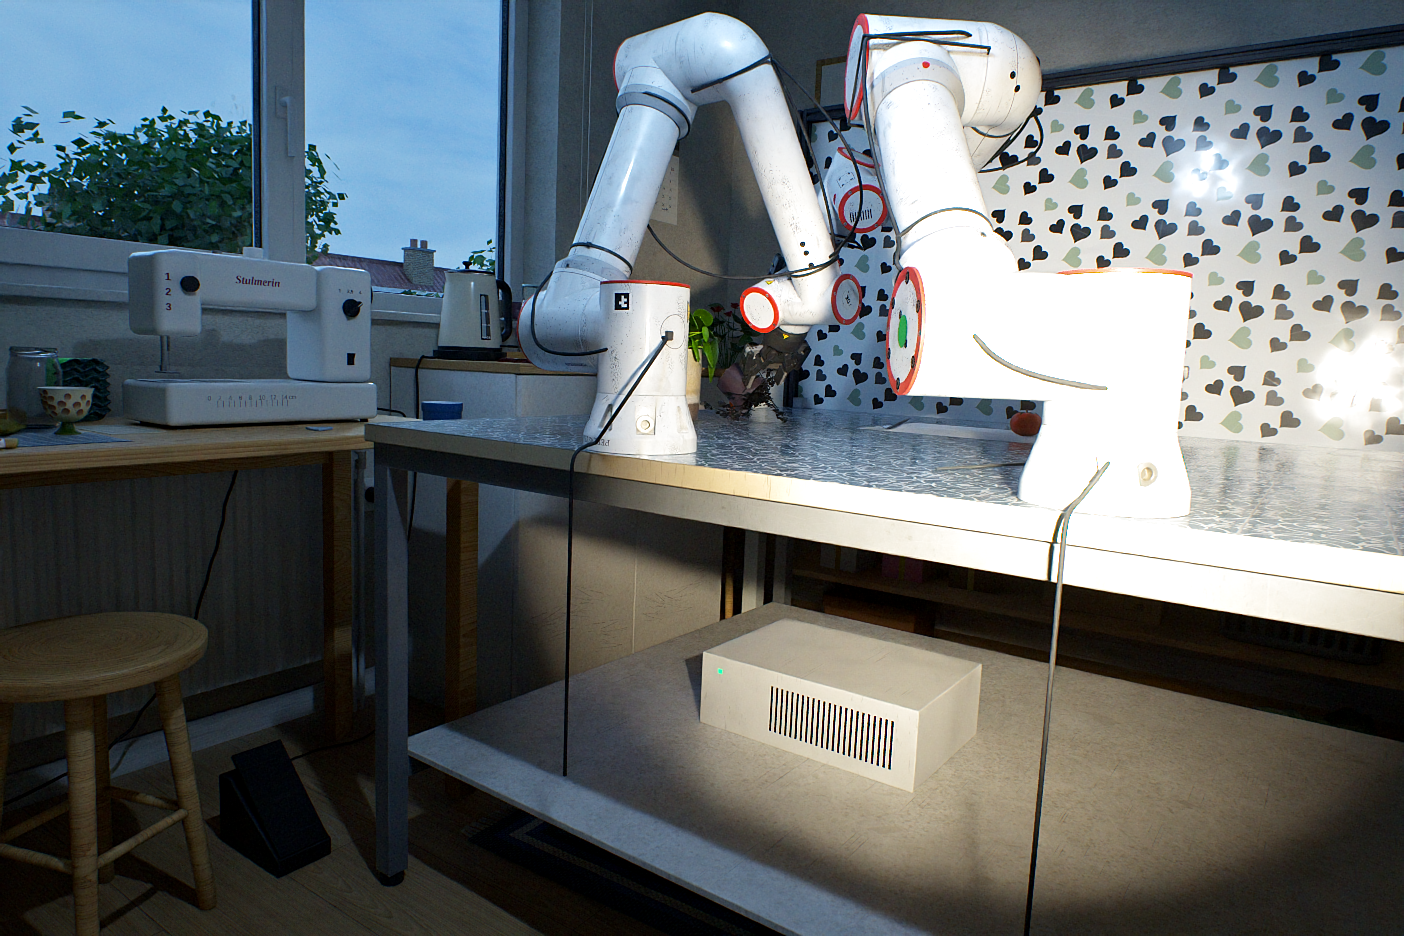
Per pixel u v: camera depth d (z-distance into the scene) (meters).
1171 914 1.082
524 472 1.188
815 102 1.199
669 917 1.401
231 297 1.496
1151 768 1.488
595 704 1.673
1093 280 0.771
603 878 1.499
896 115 0.949
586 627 2.203
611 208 1.228
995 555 0.820
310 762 1.882
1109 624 2.311
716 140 3.272
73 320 1.641
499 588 2.027
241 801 1.520
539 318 1.209
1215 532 0.704
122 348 1.715
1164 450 0.772
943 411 2.166
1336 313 1.688
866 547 0.897
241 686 1.981
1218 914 1.085
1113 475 0.765
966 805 1.339
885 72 0.976
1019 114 1.061
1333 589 0.667
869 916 1.059
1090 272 0.774
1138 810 1.342
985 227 0.838
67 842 1.539
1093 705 1.764
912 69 0.961
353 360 1.673
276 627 1.936
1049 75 1.939
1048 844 1.236
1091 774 1.458
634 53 1.283
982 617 2.947
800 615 2.318
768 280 1.462
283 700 2.068
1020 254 2.032
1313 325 1.712
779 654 1.597
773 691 1.511
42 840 1.541
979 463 1.149
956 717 1.504
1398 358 1.637
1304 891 1.139
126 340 1.719
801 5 3.163
